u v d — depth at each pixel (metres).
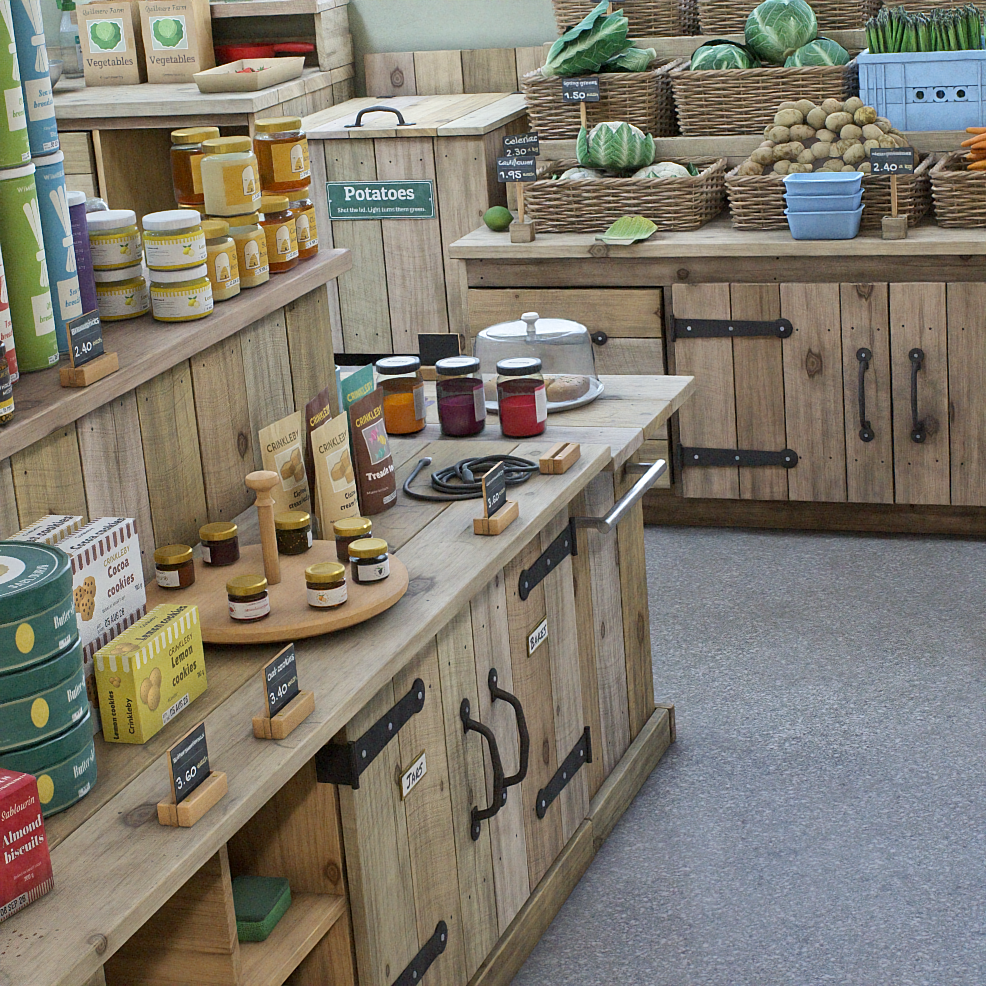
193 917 2.384
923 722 3.853
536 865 3.217
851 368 4.641
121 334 2.903
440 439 3.416
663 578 4.640
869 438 4.669
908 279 4.583
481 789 3.000
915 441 4.638
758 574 4.618
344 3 5.763
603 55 5.036
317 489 2.897
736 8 5.208
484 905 3.023
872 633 4.260
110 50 5.722
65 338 2.811
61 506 2.658
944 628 4.255
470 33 5.726
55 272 2.786
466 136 5.149
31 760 2.157
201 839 2.116
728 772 3.723
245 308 3.019
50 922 1.980
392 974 2.733
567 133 5.121
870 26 4.827
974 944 3.127
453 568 2.791
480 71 5.706
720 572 4.647
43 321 2.731
